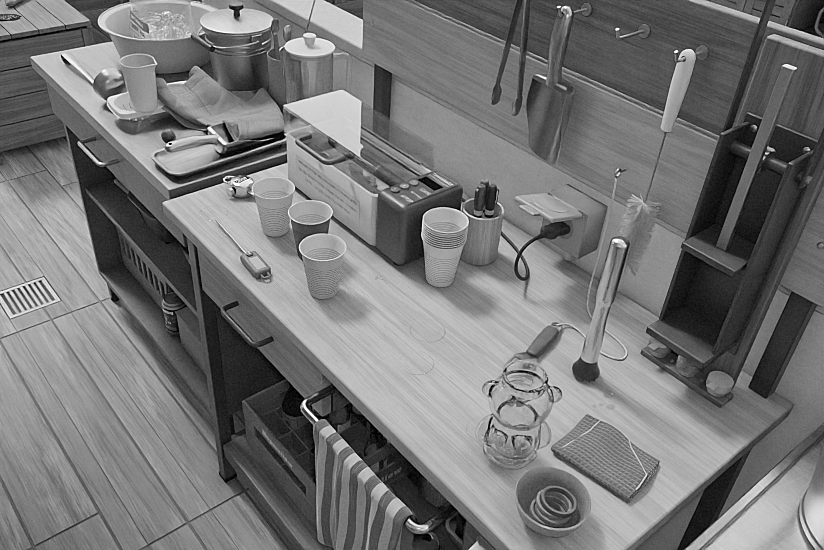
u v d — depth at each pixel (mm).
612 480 965
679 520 1388
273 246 1346
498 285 1293
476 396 1085
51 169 3050
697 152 1036
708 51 973
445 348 1161
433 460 990
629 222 1093
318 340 1159
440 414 1054
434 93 1419
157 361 2231
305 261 1193
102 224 2271
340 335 1171
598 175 1183
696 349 1040
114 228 2303
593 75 1125
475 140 1457
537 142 1216
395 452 1695
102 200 2126
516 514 932
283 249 1341
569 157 1217
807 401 1100
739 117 953
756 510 957
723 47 957
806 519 930
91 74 1875
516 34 1213
